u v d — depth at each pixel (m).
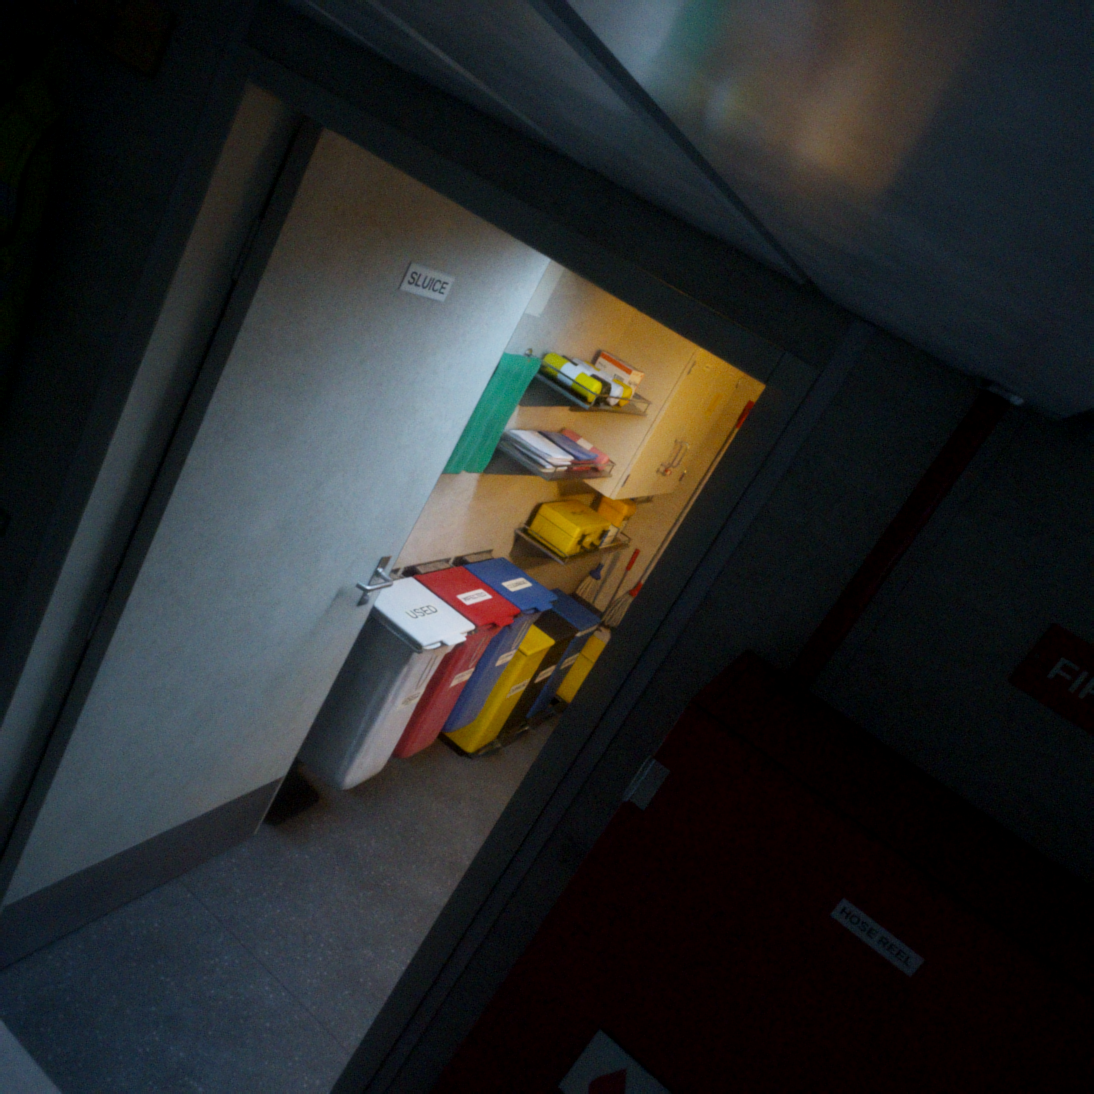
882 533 1.033
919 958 0.795
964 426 0.925
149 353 1.476
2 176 1.393
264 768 2.596
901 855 0.813
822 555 1.063
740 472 1.083
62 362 1.563
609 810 1.205
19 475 1.633
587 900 0.926
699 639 1.133
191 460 1.620
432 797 3.438
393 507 2.324
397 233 1.719
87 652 1.756
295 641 2.313
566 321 2.892
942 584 1.012
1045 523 0.965
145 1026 2.139
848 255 0.599
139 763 2.052
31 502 1.626
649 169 0.757
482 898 1.285
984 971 0.774
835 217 0.487
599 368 3.205
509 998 0.975
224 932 2.469
